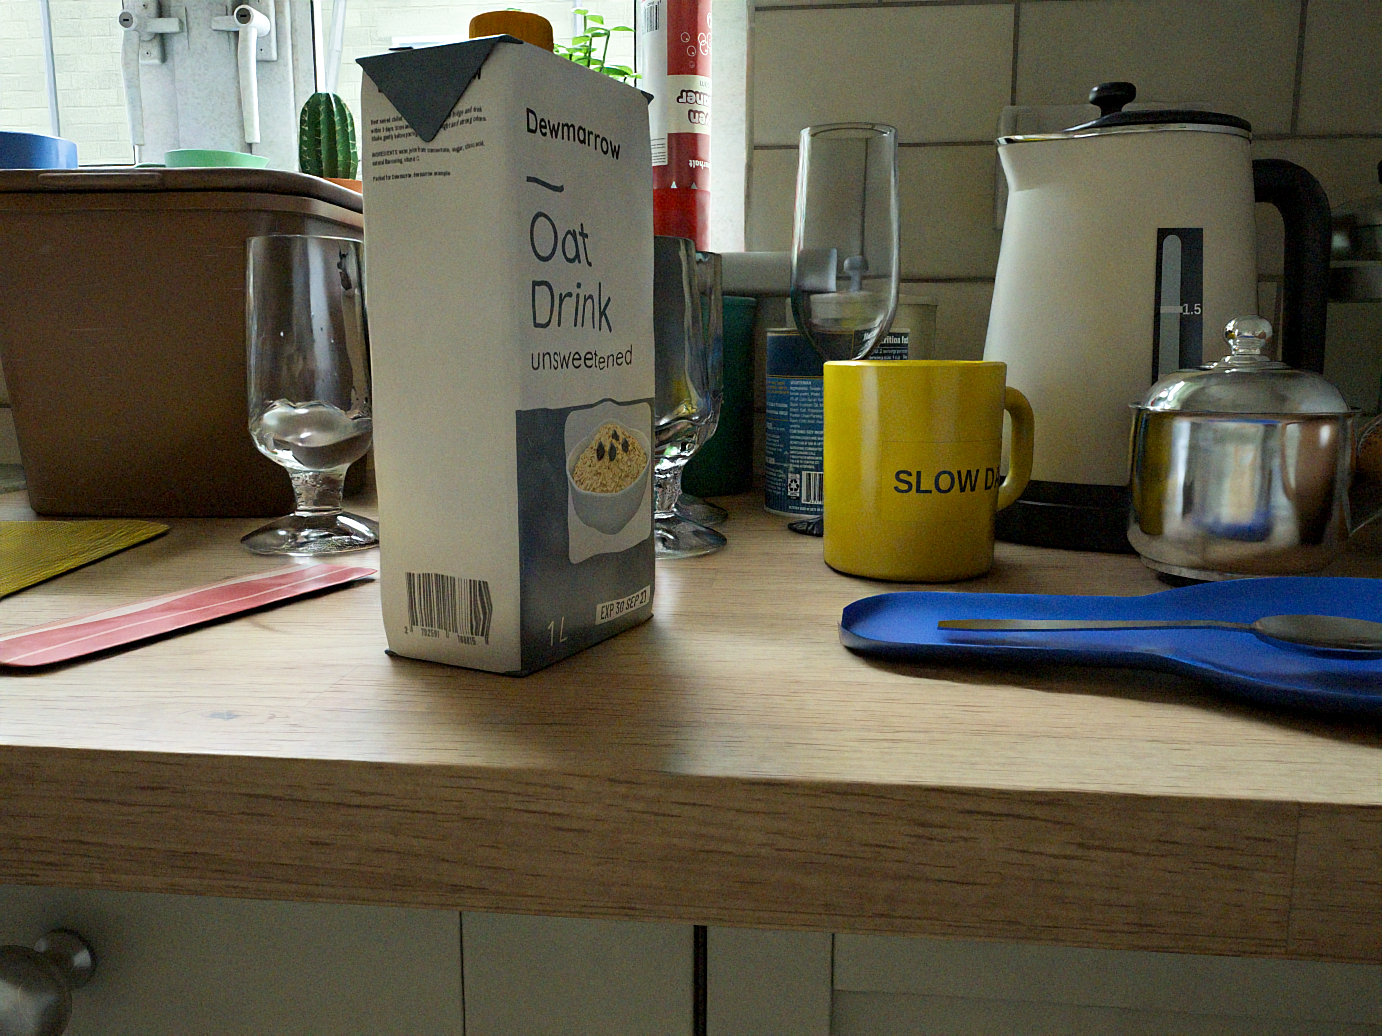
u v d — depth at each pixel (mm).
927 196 827
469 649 349
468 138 321
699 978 340
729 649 375
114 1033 344
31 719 306
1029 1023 317
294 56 1182
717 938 315
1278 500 429
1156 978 303
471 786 273
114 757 283
